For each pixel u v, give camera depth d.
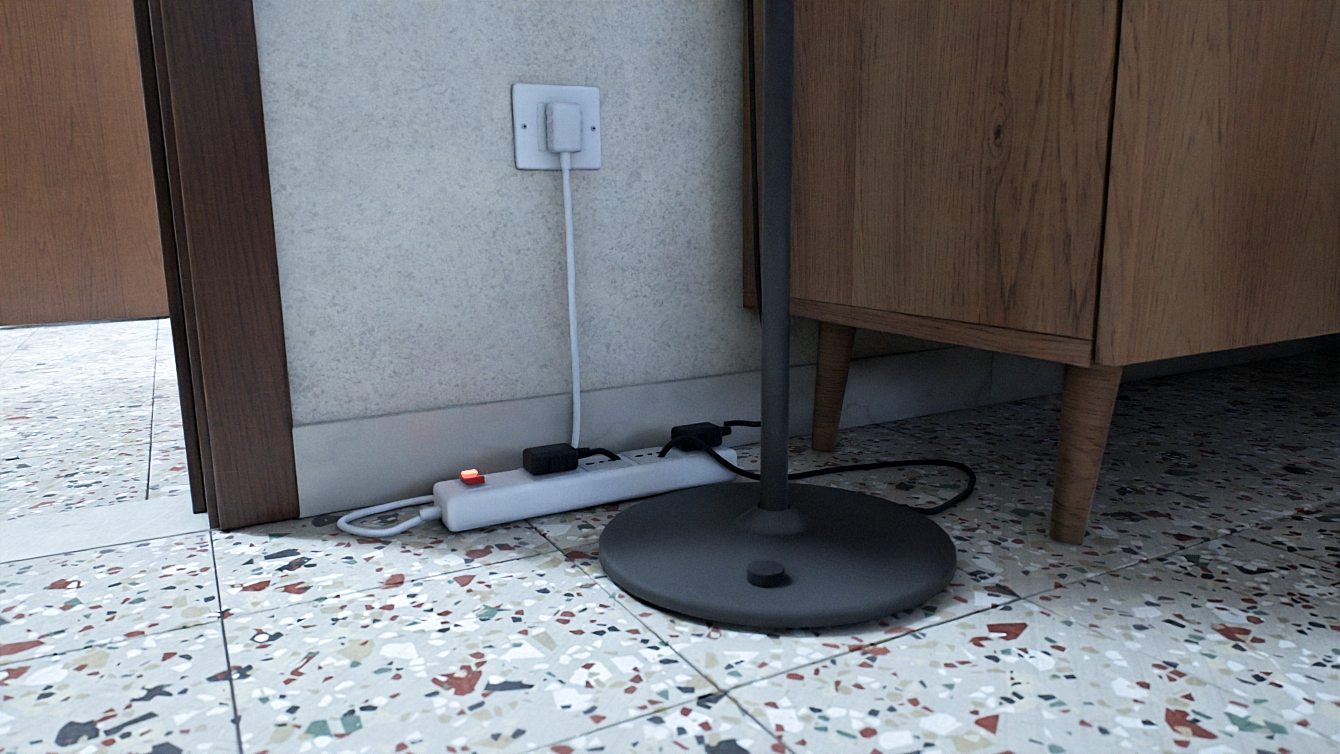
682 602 0.609
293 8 0.762
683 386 0.993
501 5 0.844
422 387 0.867
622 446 0.968
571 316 0.904
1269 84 0.646
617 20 0.901
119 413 1.253
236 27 0.733
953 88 0.713
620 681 0.537
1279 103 0.655
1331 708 0.499
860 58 0.803
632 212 0.943
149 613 0.636
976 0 0.685
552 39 0.872
